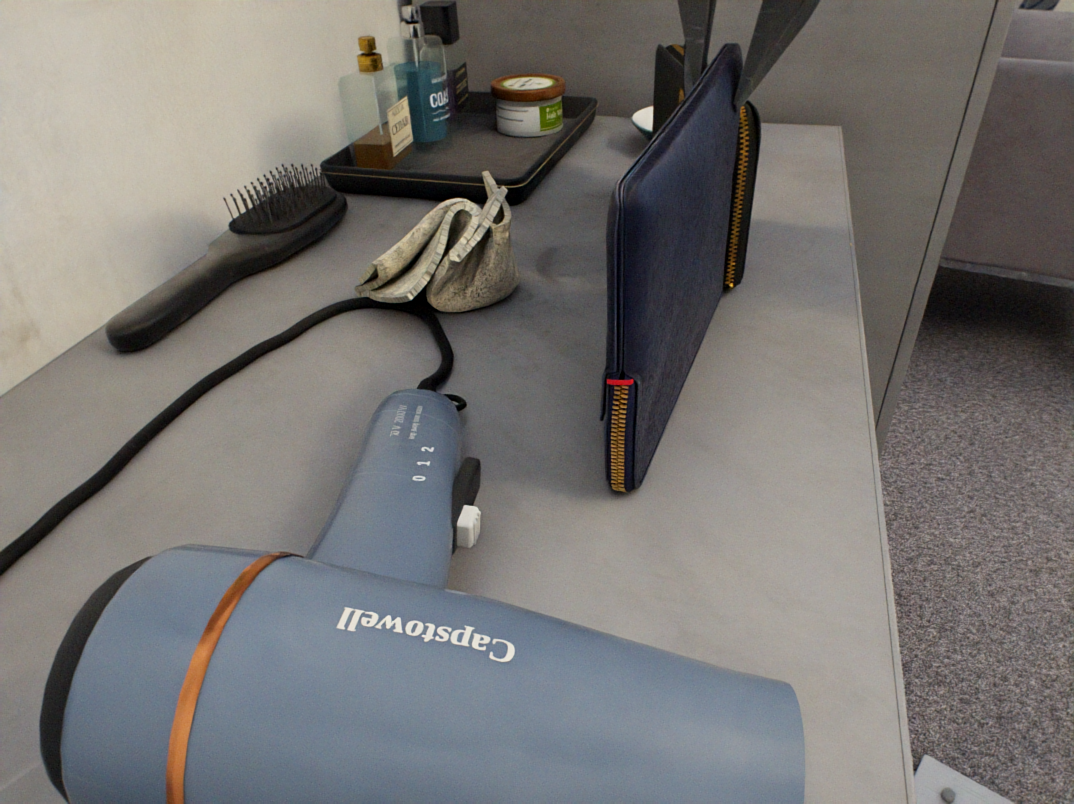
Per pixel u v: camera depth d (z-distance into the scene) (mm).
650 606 282
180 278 466
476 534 279
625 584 290
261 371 415
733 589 287
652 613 279
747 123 413
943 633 1379
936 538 1566
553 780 169
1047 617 1401
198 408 389
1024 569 1494
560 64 791
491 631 186
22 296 430
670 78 518
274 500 332
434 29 699
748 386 394
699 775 173
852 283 482
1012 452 1777
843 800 223
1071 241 1739
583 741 172
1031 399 1941
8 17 401
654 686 183
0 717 251
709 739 177
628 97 795
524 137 724
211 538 315
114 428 376
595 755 171
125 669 172
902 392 1979
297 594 186
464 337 439
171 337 446
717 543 306
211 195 567
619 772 171
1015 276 1849
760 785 173
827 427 365
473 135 732
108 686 171
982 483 1695
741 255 454
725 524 315
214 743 168
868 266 843
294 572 195
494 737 170
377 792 168
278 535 315
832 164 657
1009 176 1724
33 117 422
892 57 720
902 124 752
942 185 776
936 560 1518
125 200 491
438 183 596
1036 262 1797
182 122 530
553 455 353
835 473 338
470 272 456
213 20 546
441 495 271
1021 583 1466
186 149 537
